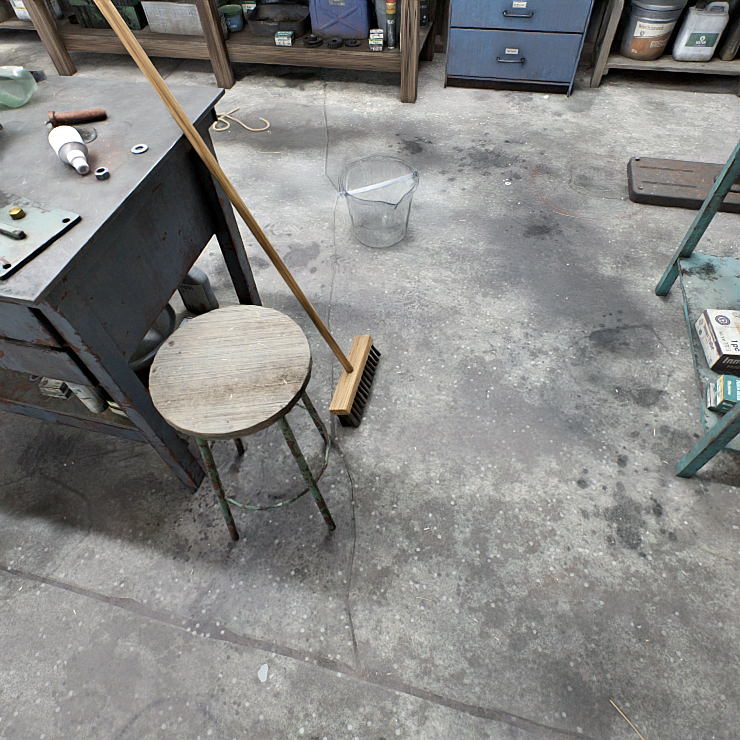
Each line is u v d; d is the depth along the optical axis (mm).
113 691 1179
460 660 1185
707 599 1239
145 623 1264
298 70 3146
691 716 1101
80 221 875
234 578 1320
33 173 976
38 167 988
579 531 1353
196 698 1163
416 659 1190
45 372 1067
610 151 2443
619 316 1805
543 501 1407
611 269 1951
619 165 2369
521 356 1717
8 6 3525
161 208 1146
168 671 1198
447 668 1176
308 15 2899
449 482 1454
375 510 1413
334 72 3106
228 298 1951
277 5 3008
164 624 1262
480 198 2264
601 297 1865
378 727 1114
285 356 993
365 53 2752
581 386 1632
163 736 1122
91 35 3075
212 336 1033
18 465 1552
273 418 918
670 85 2812
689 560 1295
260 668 1193
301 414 1616
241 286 1560
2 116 1125
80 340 936
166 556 1363
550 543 1337
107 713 1153
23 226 860
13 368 1094
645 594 1252
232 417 913
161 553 1368
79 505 1463
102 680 1193
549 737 1094
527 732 1099
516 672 1165
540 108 2724
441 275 1974
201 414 920
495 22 2595
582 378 1651
